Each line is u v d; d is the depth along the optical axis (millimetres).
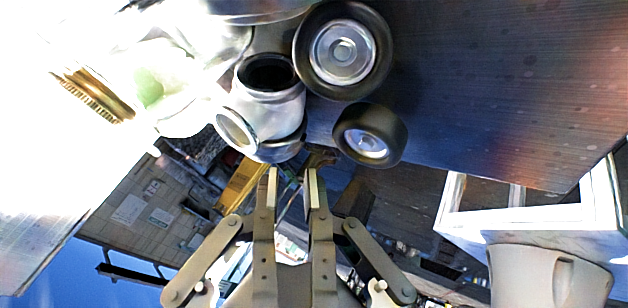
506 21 94
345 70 133
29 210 385
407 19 120
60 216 429
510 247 437
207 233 3721
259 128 173
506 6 89
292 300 98
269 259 107
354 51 126
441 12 107
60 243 434
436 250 3156
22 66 216
